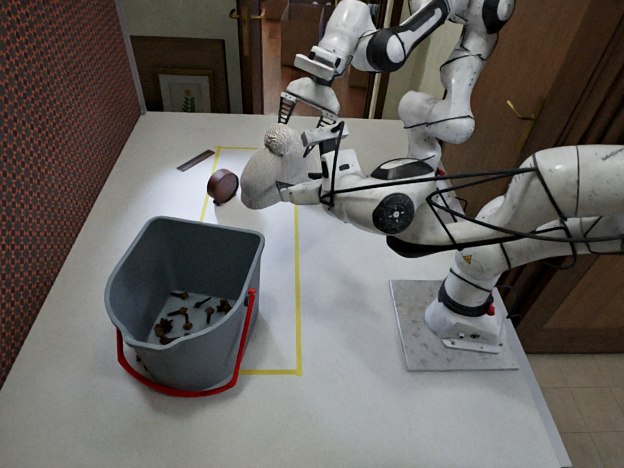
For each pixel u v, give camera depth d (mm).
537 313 1711
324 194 750
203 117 1899
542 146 1376
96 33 1421
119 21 1614
